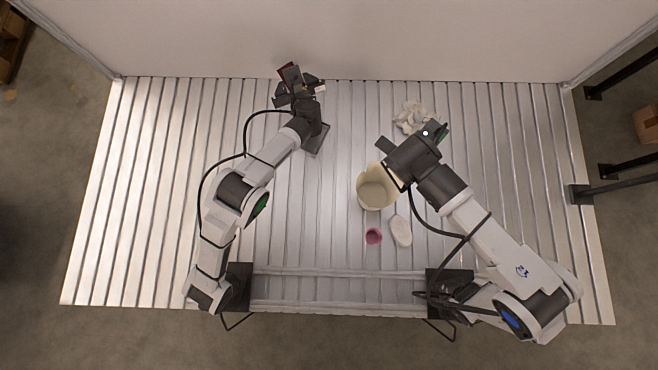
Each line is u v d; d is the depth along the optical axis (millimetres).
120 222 861
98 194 887
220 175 525
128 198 877
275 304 780
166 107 949
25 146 1760
